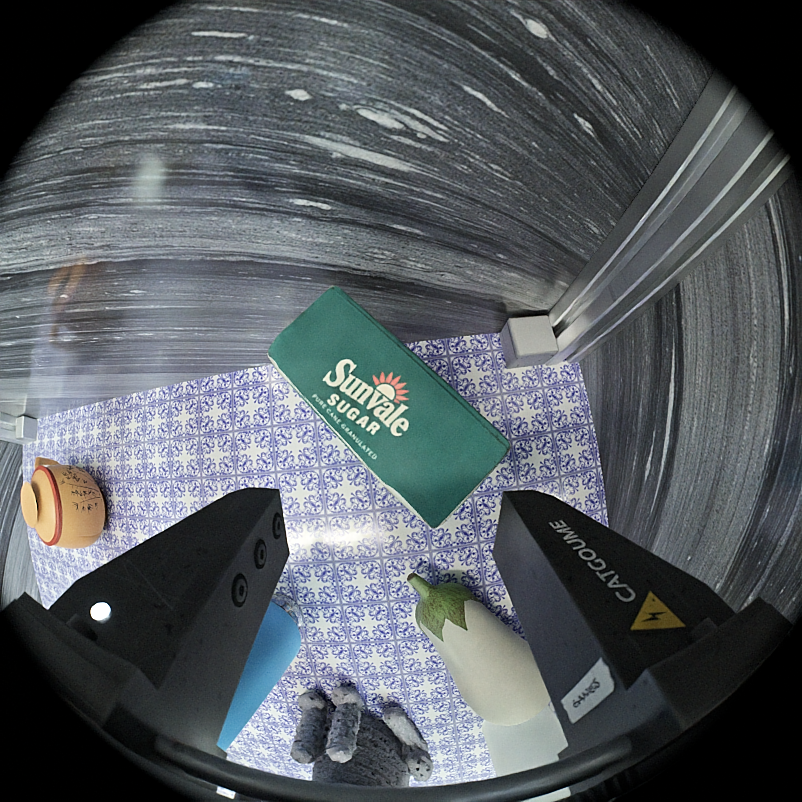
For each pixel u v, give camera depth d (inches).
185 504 10.56
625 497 9.11
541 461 10.83
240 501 3.24
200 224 4.63
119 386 10.55
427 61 2.54
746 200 2.55
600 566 2.18
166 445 11.11
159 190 3.53
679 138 2.92
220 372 11.58
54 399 9.73
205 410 11.44
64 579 9.15
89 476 9.64
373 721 8.08
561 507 3.24
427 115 3.47
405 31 2.06
